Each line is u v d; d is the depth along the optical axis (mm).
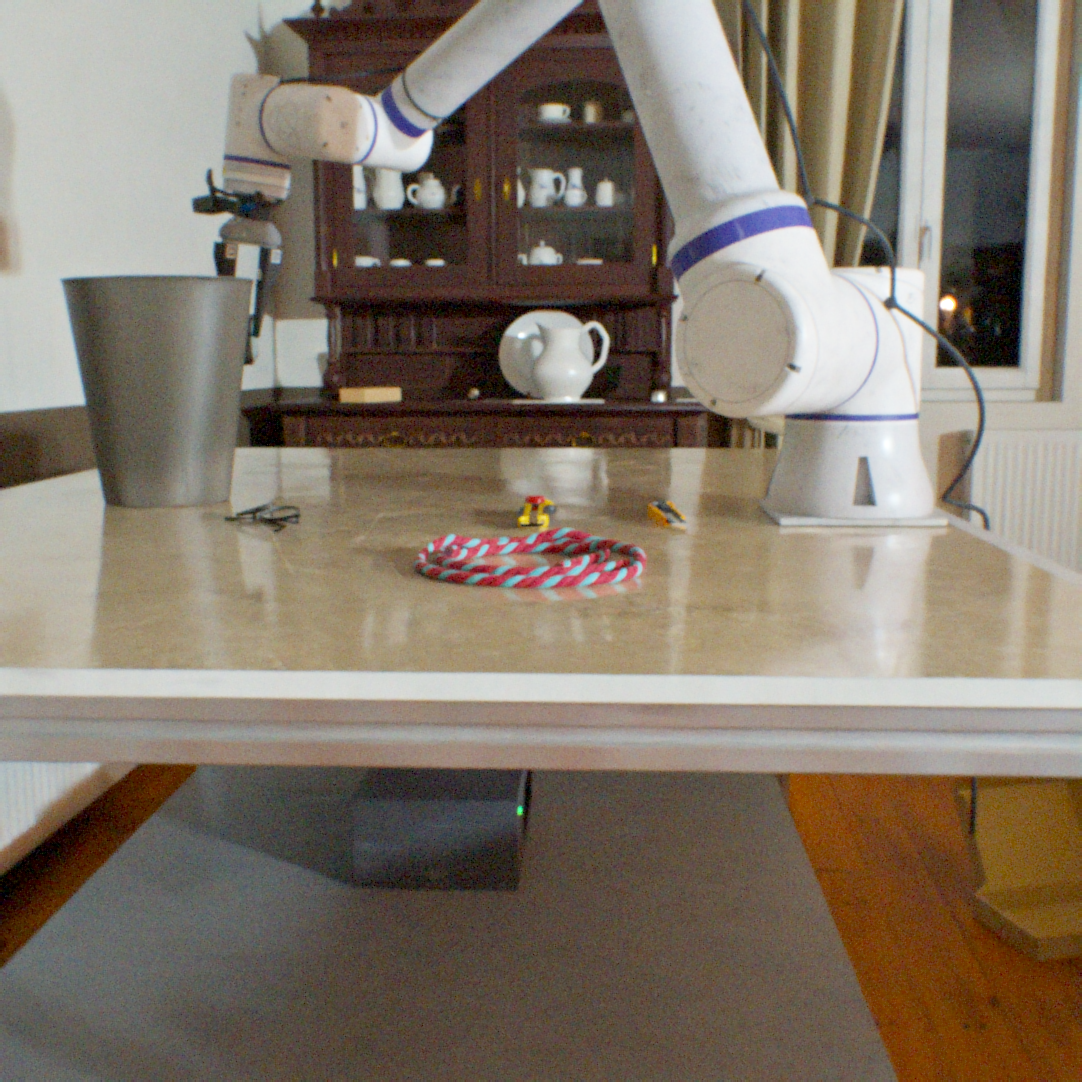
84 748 832
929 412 4579
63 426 3015
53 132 2950
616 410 4108
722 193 1344
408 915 1932
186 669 811
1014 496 4450
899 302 1451
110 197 3266
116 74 3295
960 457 4592
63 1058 1542
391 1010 1653
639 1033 1595
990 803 2544
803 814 3004
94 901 1985
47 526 1488
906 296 1455
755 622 946
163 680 811
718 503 1693
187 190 3810
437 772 2139
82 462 3119
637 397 4608
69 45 3027
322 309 4722
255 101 1832
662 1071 1510
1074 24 4446
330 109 1761
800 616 967
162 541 1365
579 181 4417
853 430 1466
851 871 2673
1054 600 1026
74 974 1751
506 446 4202
